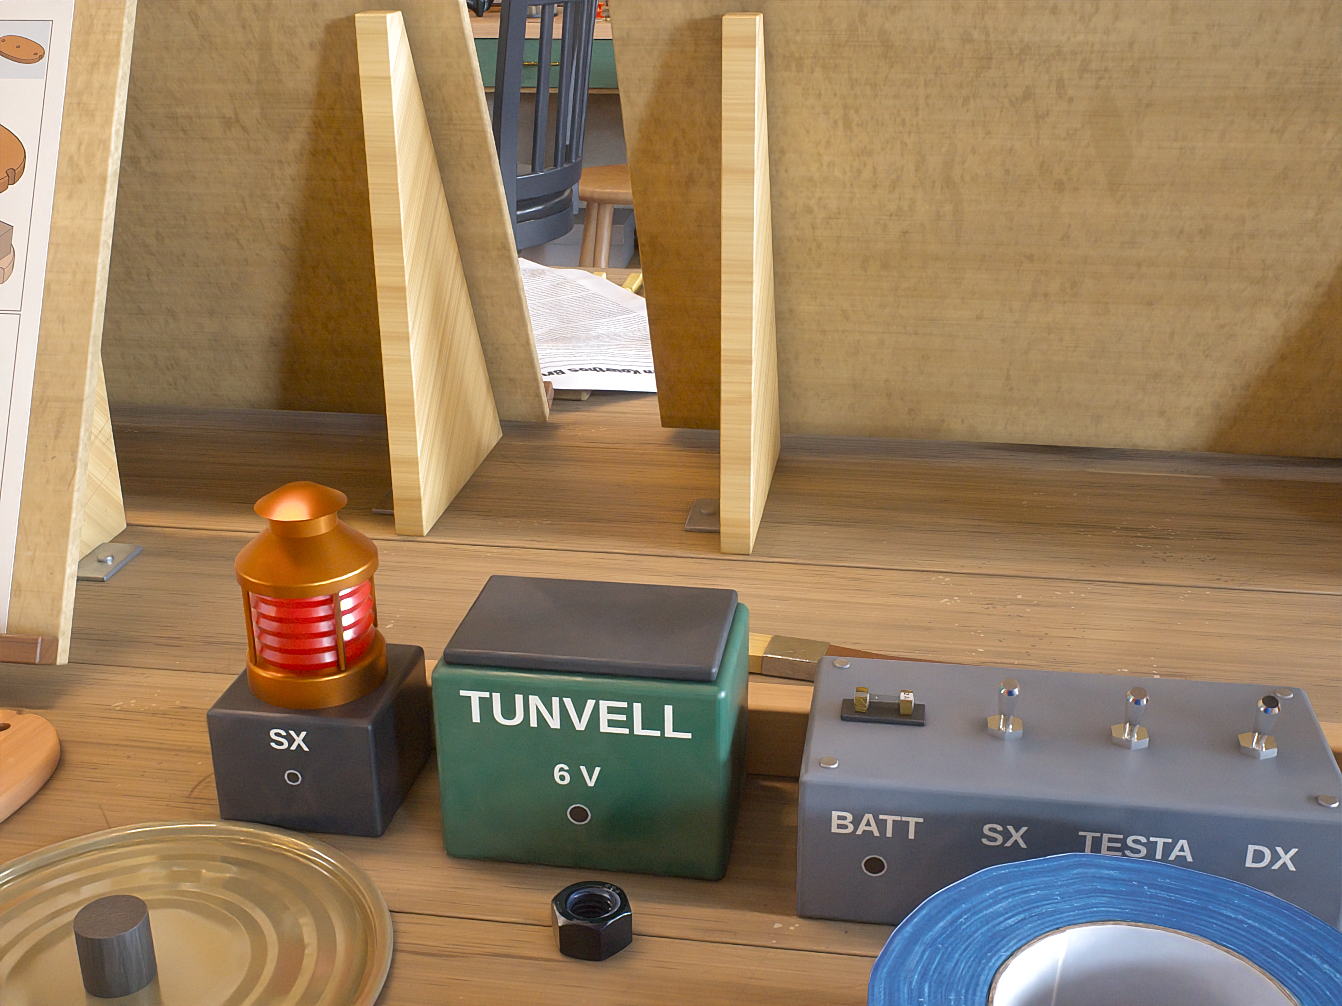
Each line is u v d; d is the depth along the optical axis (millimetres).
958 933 424
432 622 723
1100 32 704
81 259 679
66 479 669
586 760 524
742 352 751
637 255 3932
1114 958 431
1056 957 426
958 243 807
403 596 749
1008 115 744
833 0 710
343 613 549
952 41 717
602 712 516
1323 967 410
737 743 550
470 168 813
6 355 678
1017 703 537
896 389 894
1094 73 720
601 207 3228
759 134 725
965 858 497
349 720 545
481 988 486
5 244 684
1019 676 555
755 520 803
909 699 525
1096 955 430
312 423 984
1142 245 792
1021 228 794
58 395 674
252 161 830
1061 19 701
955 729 522
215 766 559
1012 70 725
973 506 848
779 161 783
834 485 879
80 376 673
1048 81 727
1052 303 829
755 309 748
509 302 883
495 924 515
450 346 842
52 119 687
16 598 666
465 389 874
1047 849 492
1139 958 429
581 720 519
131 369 972
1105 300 823
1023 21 705
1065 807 485
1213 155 745
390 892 532
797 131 767
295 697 550
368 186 750
